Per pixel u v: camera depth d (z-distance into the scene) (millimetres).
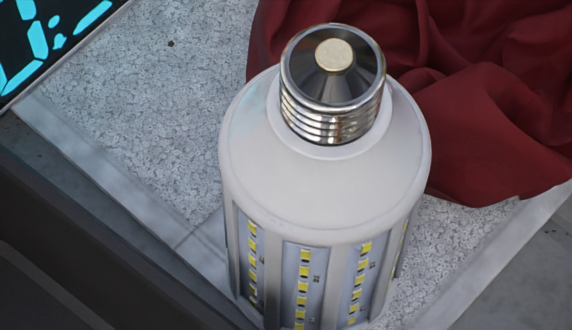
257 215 324
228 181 328
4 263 414
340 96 292
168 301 356
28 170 373
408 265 415
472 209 425
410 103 337
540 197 428
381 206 321
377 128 311
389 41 420
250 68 428
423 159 330
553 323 411
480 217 424
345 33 299
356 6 418
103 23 454
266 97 315
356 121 299
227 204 341
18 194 376
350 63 291
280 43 405
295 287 361
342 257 332
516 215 424
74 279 395
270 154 315
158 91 445
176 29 457
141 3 462
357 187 315
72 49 449
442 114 388
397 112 320
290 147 308
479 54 449
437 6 445
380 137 310
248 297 396
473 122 386
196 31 457
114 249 361
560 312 413
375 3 416
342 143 308
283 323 392
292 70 295
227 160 329
